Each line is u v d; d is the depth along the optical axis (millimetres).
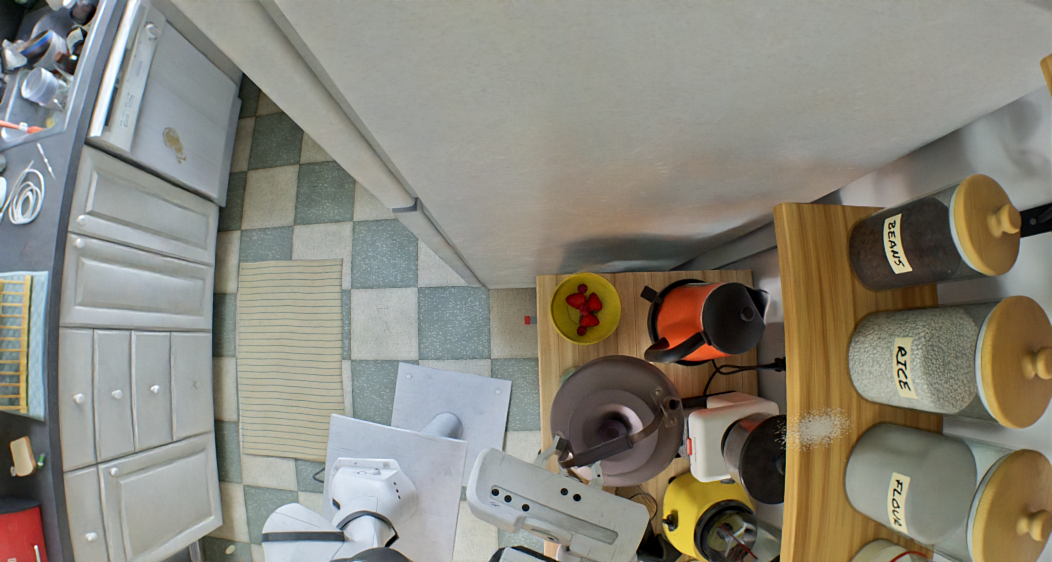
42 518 776
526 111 357
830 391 397
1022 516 205
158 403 1286
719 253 1084
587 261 1155
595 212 682
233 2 191
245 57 241
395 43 253
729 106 340
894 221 339
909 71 251
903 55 234
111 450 1036
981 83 244
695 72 292
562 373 839
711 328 644
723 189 565
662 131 395
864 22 210
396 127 372
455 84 309
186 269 1494
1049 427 259
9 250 868
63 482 825
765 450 536
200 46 1472
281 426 1701
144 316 1252
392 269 1791
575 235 843
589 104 346
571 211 674
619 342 859
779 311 801
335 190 1831
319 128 358
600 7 227
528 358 1753
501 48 267
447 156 446
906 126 338
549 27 247
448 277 1789
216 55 1590
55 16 1001
